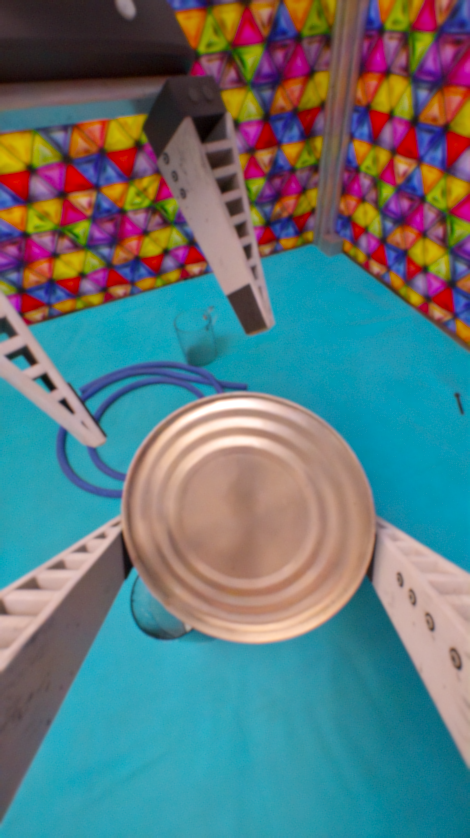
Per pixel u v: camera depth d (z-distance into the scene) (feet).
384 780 0.919
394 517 1.354
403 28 1.611
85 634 0.264
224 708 1.041
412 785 0.909
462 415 1.623
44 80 0.304
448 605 0.222
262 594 0.328
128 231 2.205
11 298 2.223
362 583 1.220
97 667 1.133
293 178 2.340
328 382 1.826
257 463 0.321
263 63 1.824
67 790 0.959
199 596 0.337
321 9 1.765
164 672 1.109
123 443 1.694
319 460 0.311
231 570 0.332
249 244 0.439
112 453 1.663
